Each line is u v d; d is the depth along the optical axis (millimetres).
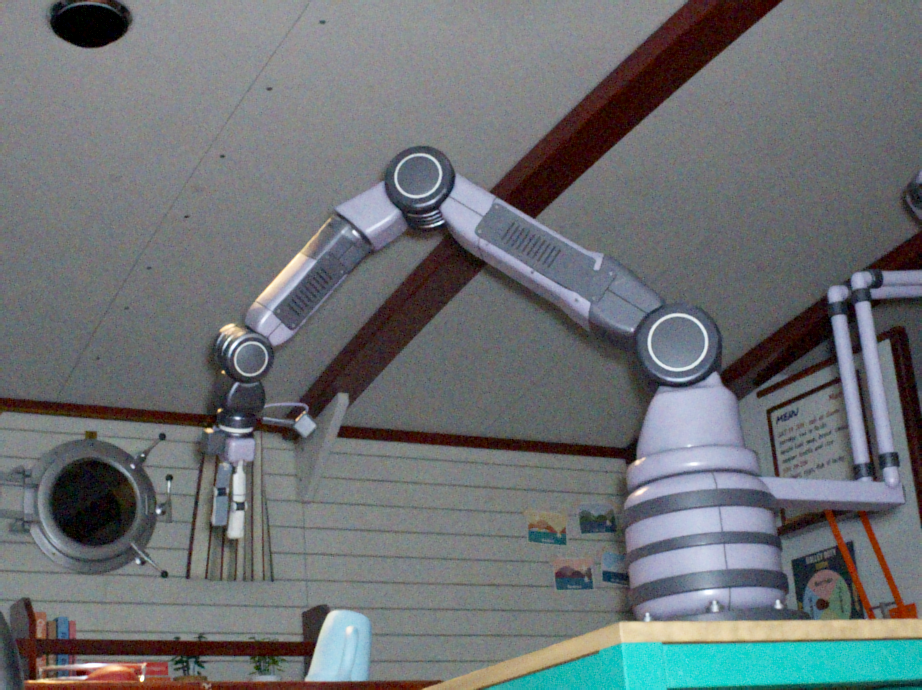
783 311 4197
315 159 3186
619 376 4428
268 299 1739
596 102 3044
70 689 1648
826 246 3868
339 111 3031
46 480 3899
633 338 1661
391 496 4432
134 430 4105
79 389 3976
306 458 4252
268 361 1734
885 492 1672
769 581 1524
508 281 3812
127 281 3541
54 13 2608
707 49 2866
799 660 1252
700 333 1624
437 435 4569
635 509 1572
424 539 4439
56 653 3619
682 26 2810
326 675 1841
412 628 4327
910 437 3938
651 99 3017
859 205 3680
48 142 2998
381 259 3620
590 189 3449
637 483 1598
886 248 3922
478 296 3862
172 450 4141
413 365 4160
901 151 3450
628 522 1582
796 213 3680
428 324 3961
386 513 4405
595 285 1671
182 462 4144
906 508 3944
